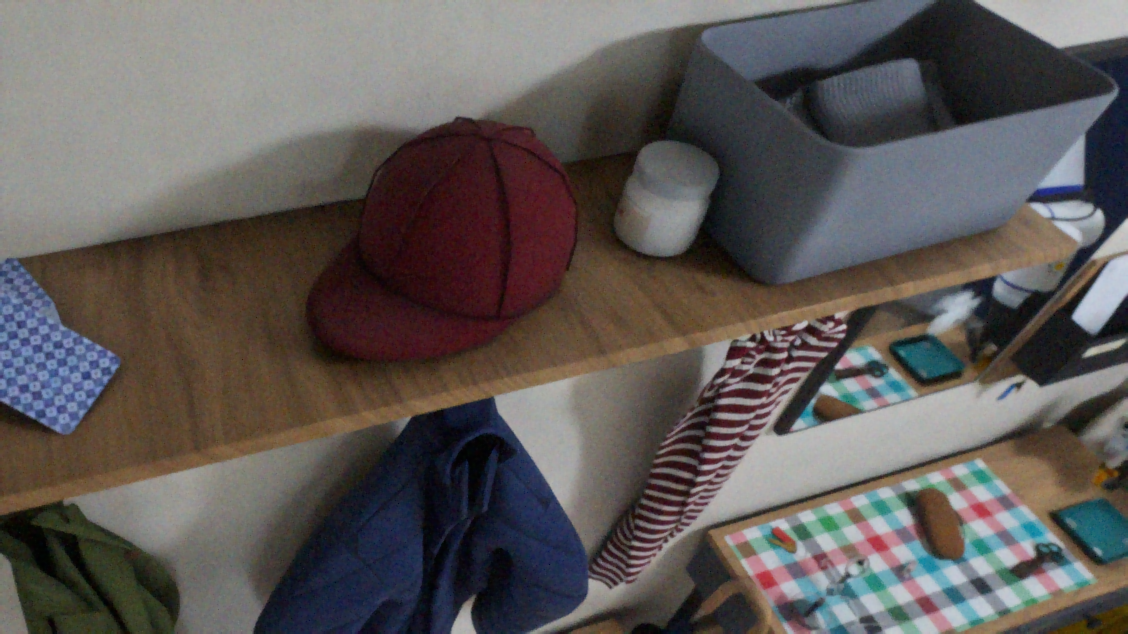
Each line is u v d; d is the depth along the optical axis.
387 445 1.073
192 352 0.618
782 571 1.563
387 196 0.617
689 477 1.203
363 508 0.931
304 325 0.640
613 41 0.708
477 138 0.608
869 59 0.778
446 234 0.588
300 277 0.676
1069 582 1.562
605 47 0.710
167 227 0.708
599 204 0.751
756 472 1.538
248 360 0.614
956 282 0.714
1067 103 0.622
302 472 1.059
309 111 0.666
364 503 0.930
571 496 1.364
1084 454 1.766
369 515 0.928
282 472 1.044
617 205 0.751
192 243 0.701
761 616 1.430
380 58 0.651
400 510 0.921
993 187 0.675
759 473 1.547
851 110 0.707
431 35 0.649
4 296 0.594
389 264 0.620
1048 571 1.577
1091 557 1.600
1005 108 0.728
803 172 0.603
